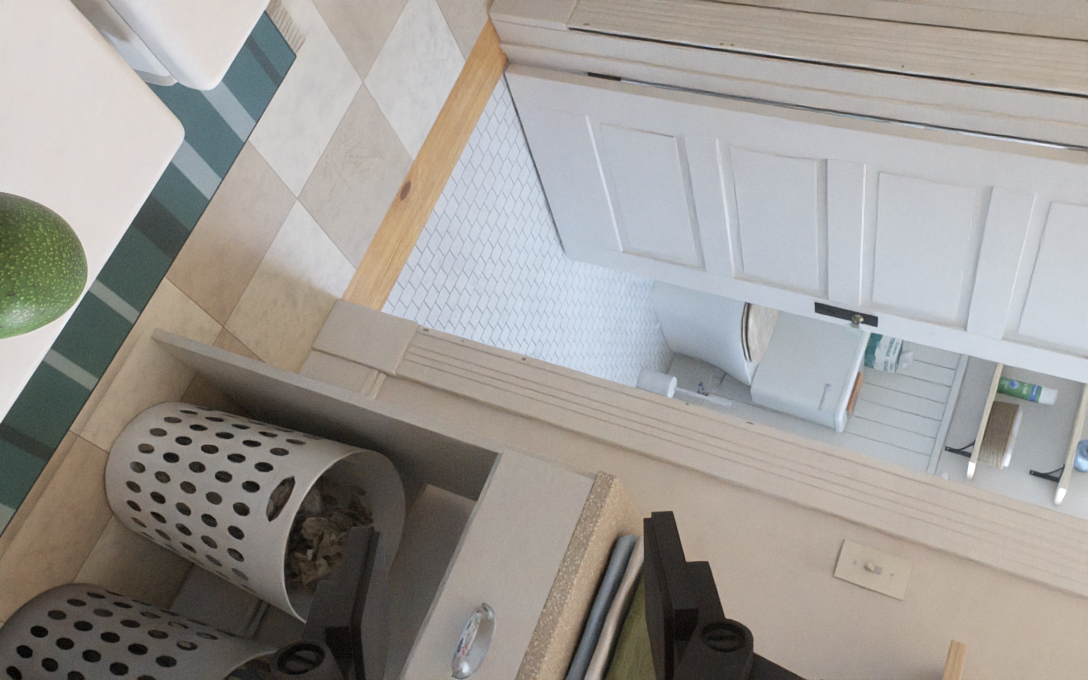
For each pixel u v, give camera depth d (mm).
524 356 2176
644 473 2013
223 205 1984
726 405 4285
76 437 1812
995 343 2841
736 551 1901
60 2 449
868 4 2298
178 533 1818
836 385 4324
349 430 1932
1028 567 1748
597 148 2893
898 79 2274
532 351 3387
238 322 2099
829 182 2589
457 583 1515
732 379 4682
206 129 1895
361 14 2213
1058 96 2150
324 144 2203
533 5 2621
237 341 2110
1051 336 2734
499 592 1492
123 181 498
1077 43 2169
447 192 2684
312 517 1834
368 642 235
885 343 4393
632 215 3078
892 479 1872
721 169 2737
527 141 3008
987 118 2258
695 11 2486
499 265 3037
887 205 2581
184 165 1869
